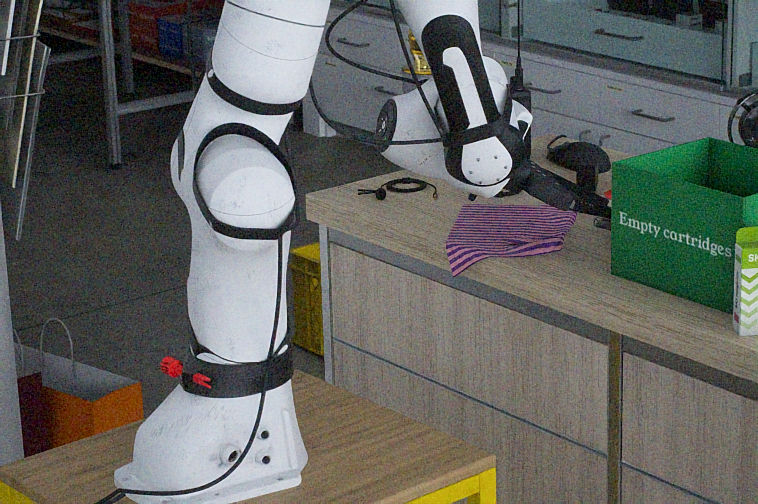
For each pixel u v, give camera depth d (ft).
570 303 8.202
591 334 8.209
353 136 7.510
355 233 9.318
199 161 6.893
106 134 23.146
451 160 7.823
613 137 18.883
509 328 8.630
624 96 18.643
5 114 11.282
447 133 7.726
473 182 7.874
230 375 7.089
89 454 7.508
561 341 8.372
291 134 22.902
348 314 9.591
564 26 19.538
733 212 7.673
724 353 7.554
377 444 7.520
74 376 13.366
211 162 6.803
